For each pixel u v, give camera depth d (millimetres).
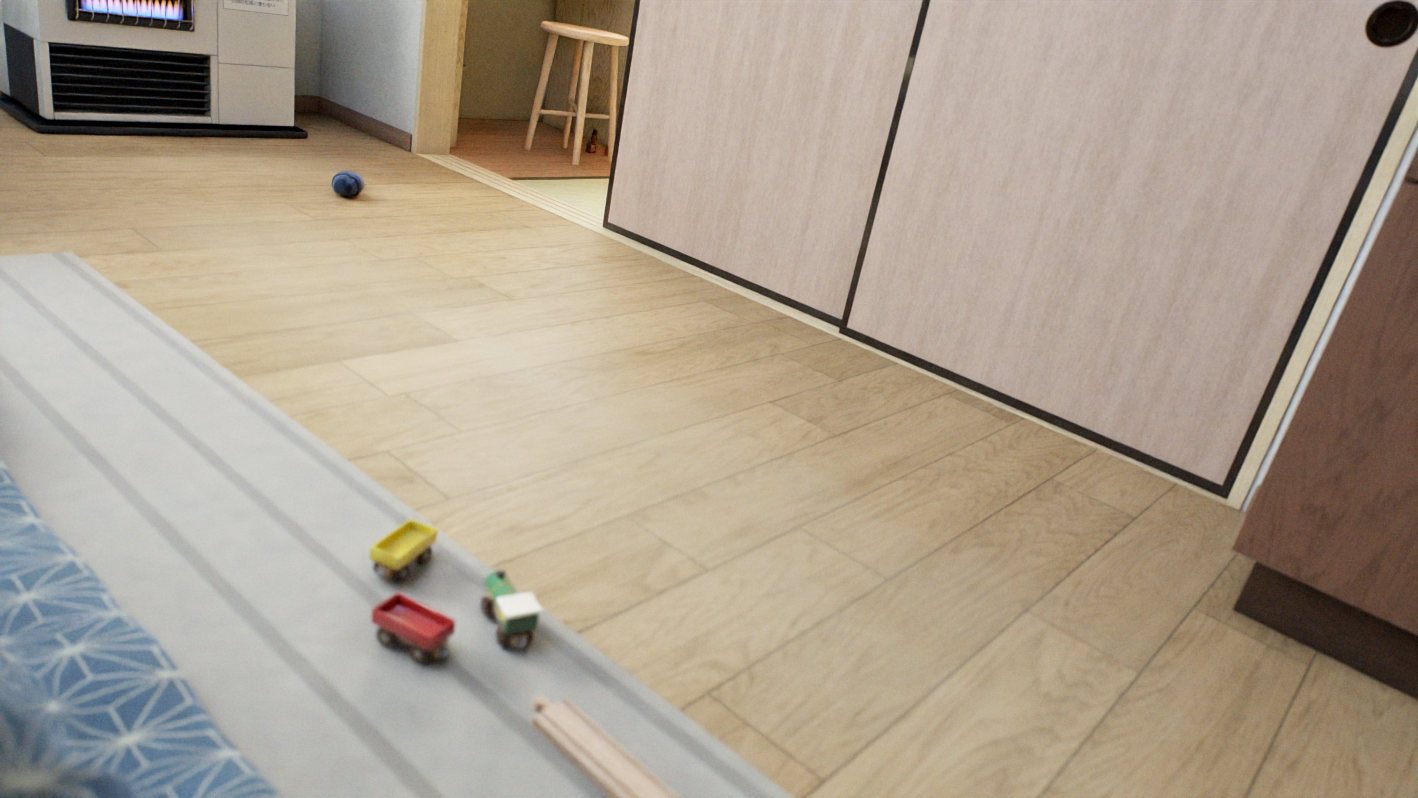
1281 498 1238
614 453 1441
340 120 3358
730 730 945
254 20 2797
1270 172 1582
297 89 3369
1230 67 1593
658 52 2434
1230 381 1678
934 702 1043
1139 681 1152
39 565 905
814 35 2132
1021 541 1426
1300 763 1065
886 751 959
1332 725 1143
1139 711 1097
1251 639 1291
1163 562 1450
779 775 902
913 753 963
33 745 433
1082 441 1847
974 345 1980
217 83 2789
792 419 1687
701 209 2435
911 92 1970
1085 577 1362
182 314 1612
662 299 2182
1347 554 1201
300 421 1352
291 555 1064
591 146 3716
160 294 1672
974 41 1866
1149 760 1022
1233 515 1662
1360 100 1487
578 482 1340
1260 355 1640
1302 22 1517
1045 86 1793
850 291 2150
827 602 1182
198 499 1128
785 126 2225
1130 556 1447
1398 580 1170
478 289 2009
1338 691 1213
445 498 1237
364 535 1124
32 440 1176
